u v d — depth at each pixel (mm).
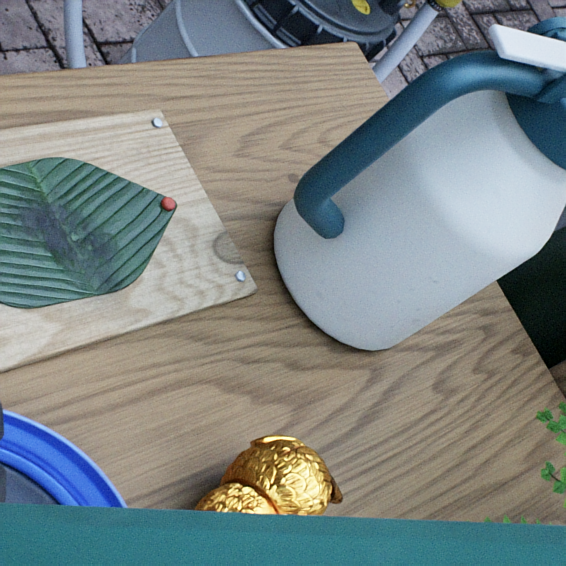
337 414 845
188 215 838
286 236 863
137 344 767
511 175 757
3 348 696
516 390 980
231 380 801
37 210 756
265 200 906
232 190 889
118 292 767
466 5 3202
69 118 825
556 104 722
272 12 1636
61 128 804
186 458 748
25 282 725
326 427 833
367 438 852
